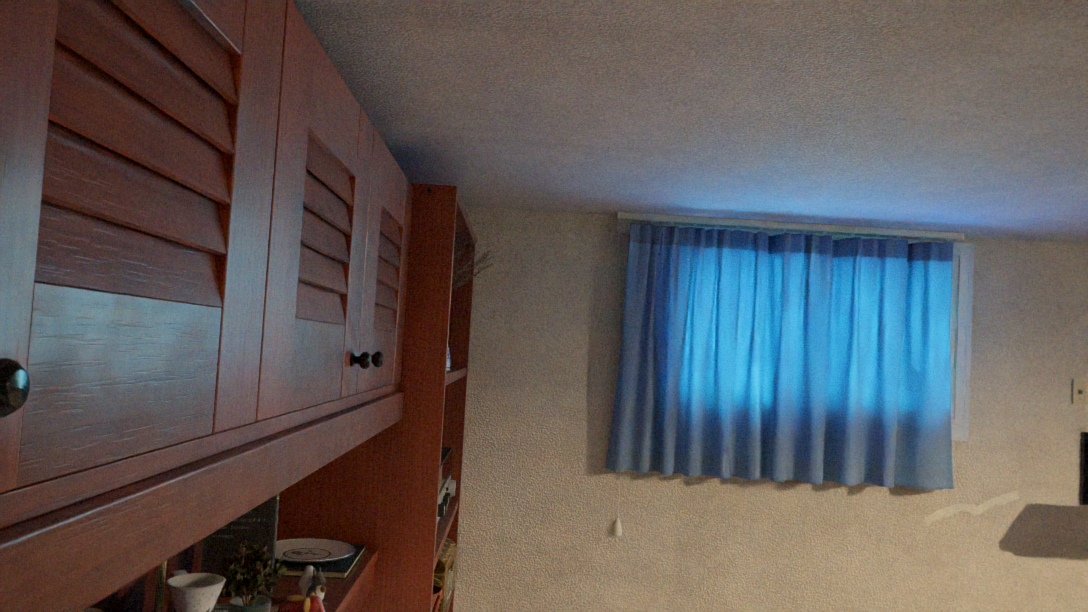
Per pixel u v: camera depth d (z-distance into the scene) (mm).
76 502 505
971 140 1650
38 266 445
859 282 2688
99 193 506
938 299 2700
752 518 2745
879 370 2689
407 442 1851
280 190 864
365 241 1343
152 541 582
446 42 1278
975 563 2760
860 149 1765
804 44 1205
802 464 2682
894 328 2672
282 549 1715
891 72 1298
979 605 2754
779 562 2741
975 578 2758
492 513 2721
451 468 2650
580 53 1292
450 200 1879
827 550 2748
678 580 2729
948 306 2693
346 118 1156
